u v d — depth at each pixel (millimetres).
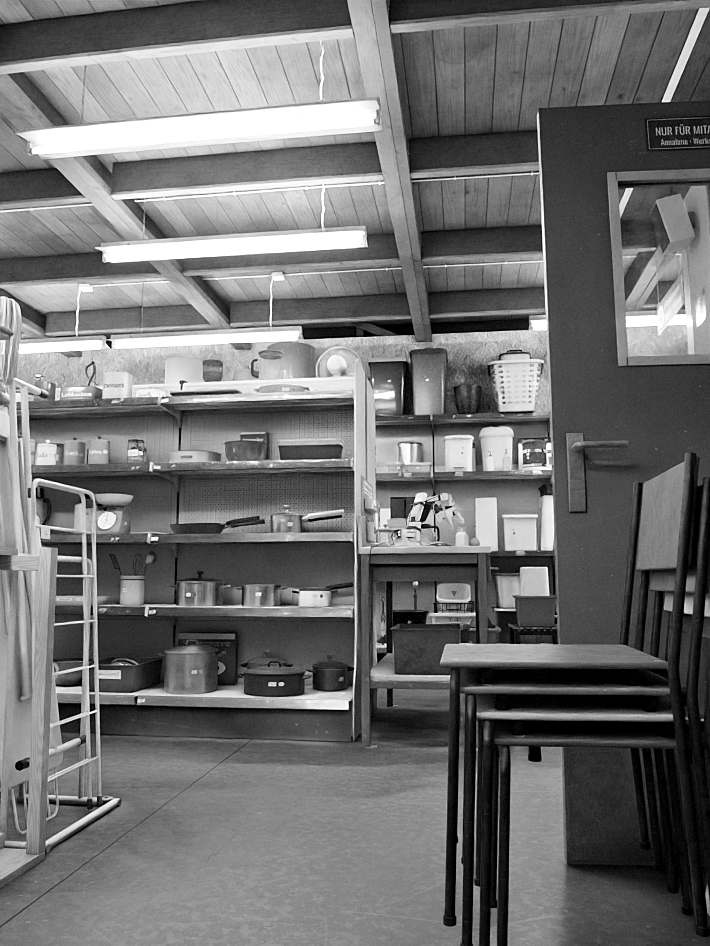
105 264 5643
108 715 3623
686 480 1355
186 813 2393
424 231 5355
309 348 6832
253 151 4331
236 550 4112
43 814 1983
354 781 2783
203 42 3148
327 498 4167
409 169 4178
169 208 5006
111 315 6851
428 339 7072
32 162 4428
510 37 3411
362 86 3762
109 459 4279
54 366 7619
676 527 1444
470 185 4724
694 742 1295
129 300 6659
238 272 5537
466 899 1306
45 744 2005
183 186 4359
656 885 1803
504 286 6366
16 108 3563
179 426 4235
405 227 4824
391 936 1556
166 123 3215
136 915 1651
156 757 3156
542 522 6343
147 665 3826
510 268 5995
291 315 6626
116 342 6219
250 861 1982
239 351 7381
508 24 3329
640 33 3376
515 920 1626
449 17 3018
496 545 6258
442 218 5161
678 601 1328
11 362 2150
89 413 4327
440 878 1865
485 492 6800
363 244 4285
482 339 7085
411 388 7109
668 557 1476
